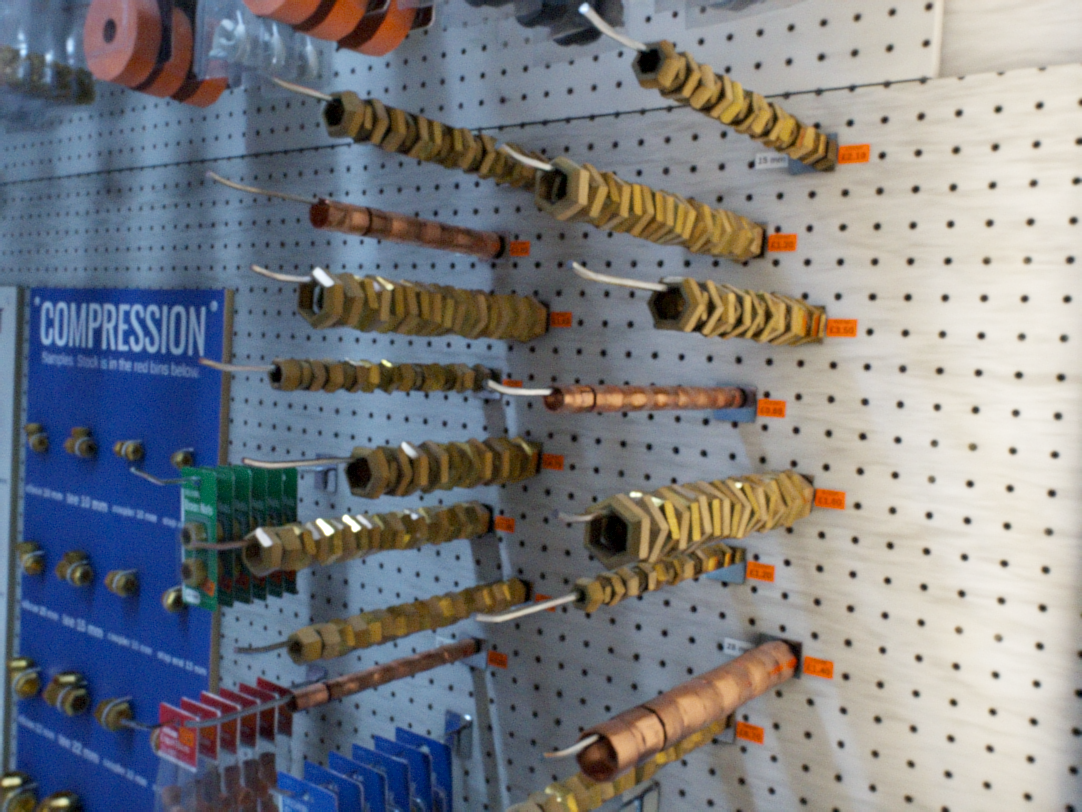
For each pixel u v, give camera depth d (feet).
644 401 2.123
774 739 2.489
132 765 4.094
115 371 4.156
